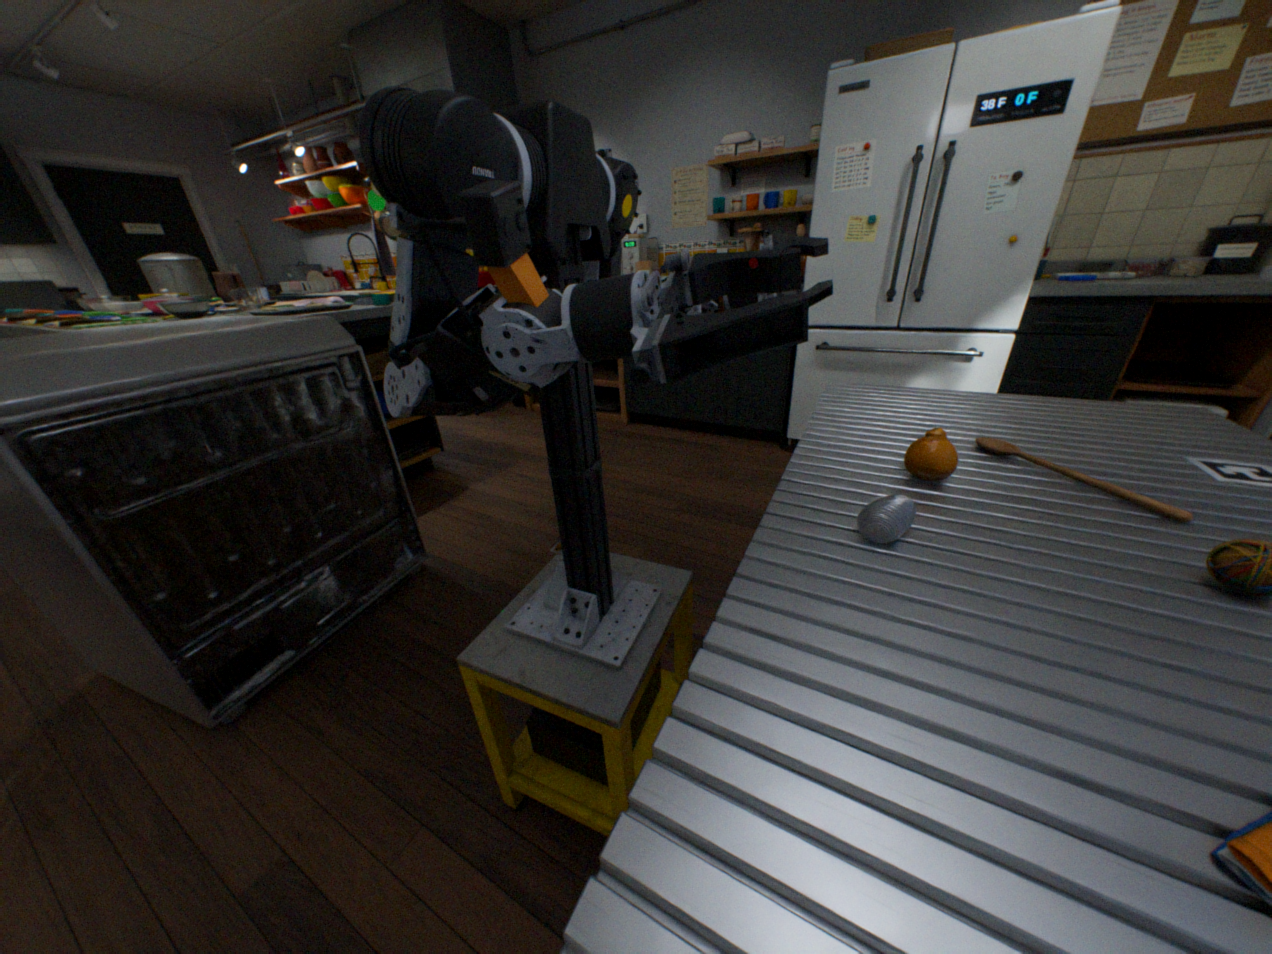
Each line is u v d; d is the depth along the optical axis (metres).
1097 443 0.764
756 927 0.232
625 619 0.795
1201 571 0.462
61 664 1.368
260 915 0.807
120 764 1.074
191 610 1.047
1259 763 0.293
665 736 0.327
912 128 1.751
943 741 0.315
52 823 0.961
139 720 1.180
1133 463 0.691
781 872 0.252
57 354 0.850
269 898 0.829
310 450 1.264
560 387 0.603
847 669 0.372
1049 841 0.259
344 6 2.707
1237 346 1.873
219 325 1.185
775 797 0.287
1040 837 0.261
